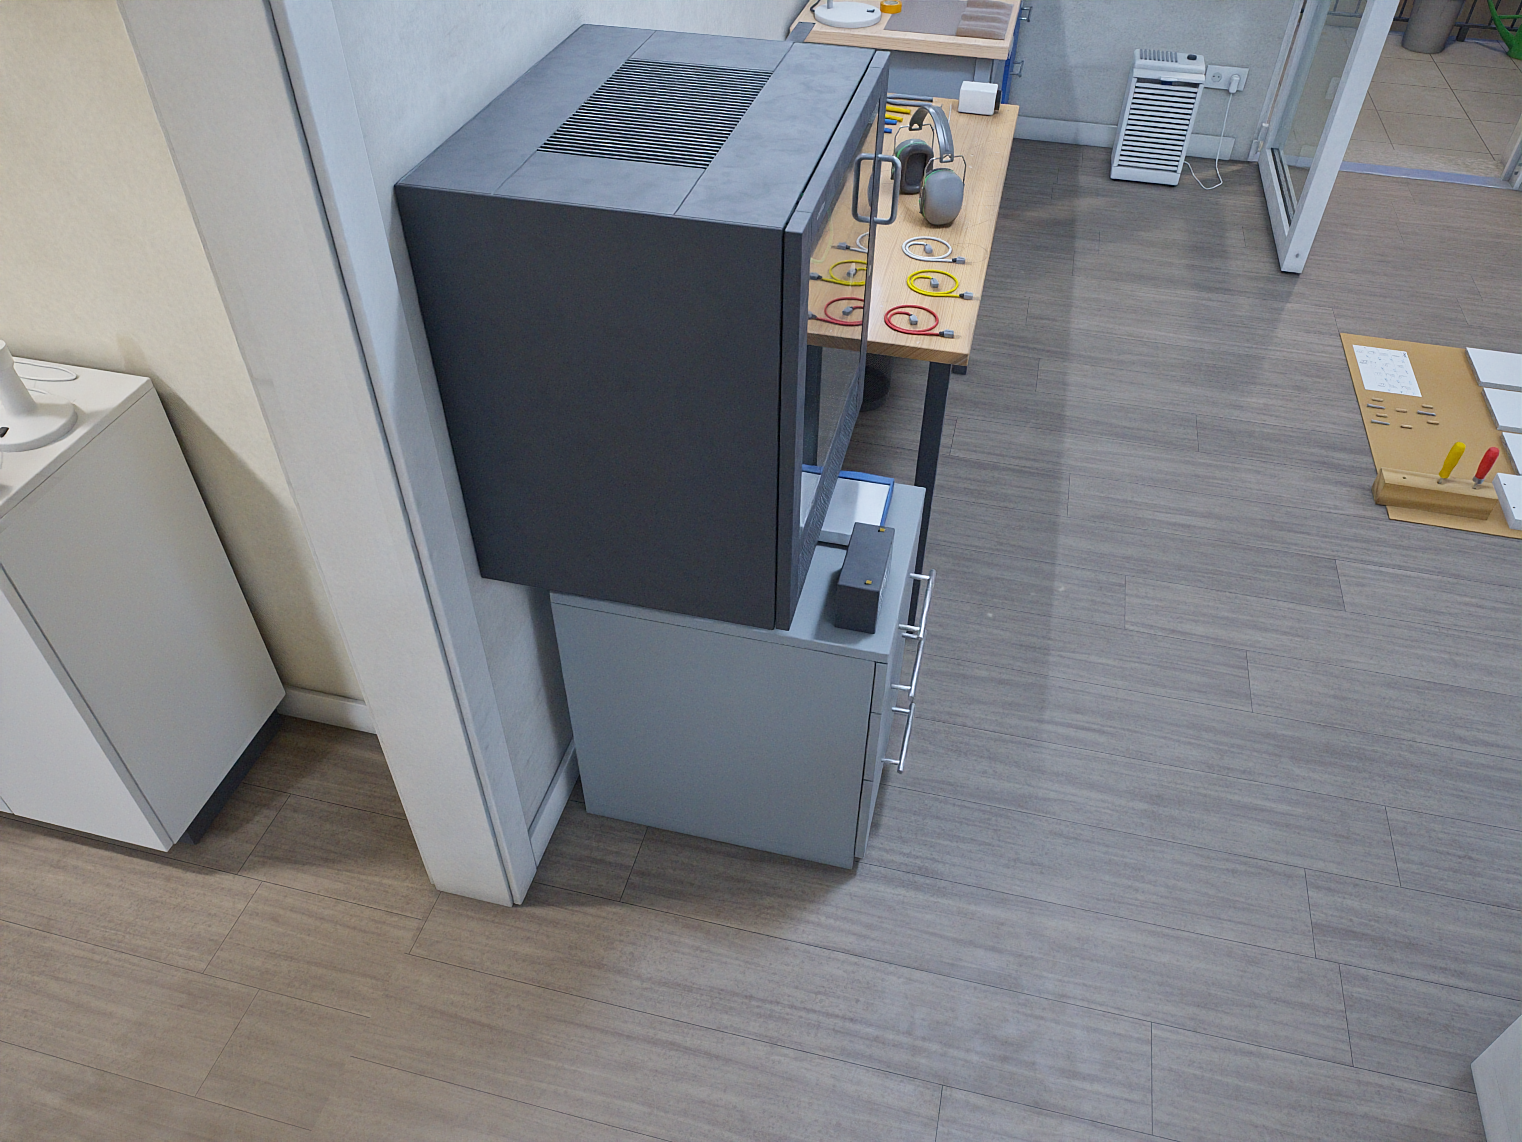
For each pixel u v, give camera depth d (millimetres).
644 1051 1835
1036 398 3262
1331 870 2099
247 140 1085
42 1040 1835
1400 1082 1806
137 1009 1877
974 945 1981
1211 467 3025
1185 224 4123
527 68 1520
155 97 1086
